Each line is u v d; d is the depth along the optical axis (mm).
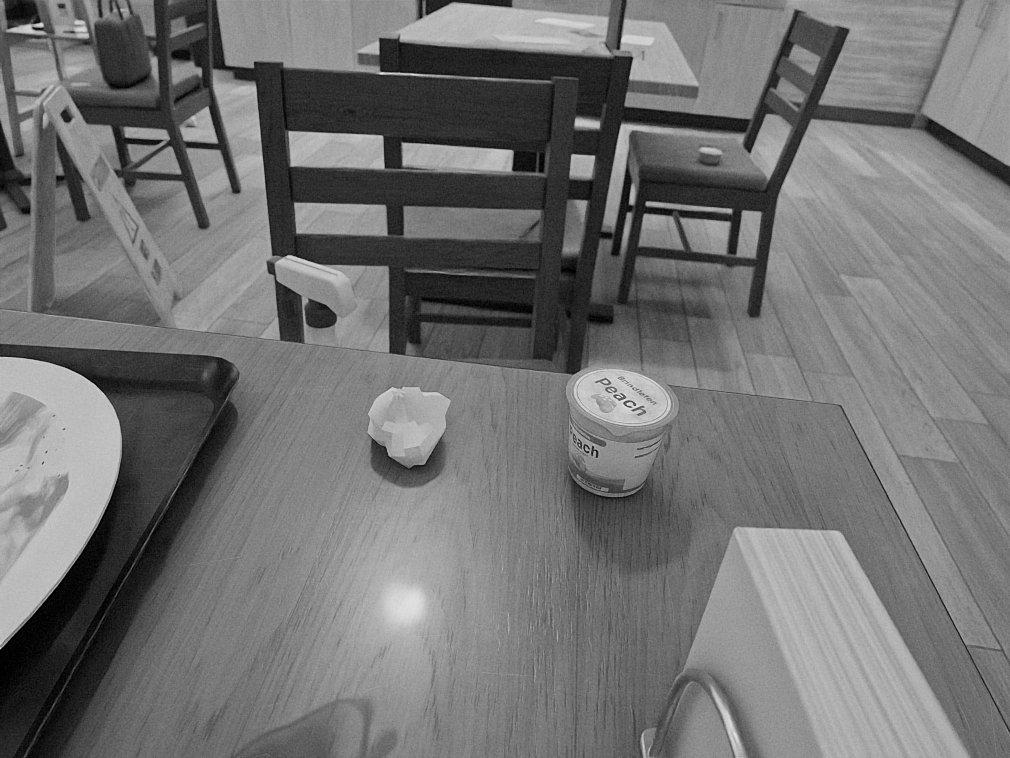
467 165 3417
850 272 2644
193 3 2381
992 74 3974
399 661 321
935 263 2782
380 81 920
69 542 335
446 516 399
